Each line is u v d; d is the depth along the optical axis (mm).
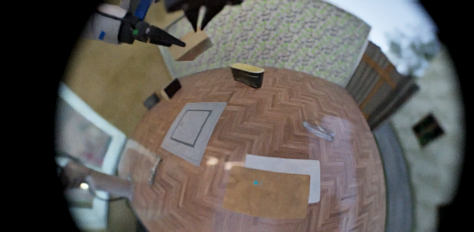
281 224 148
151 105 409
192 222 129
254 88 420
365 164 204
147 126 314
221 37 397
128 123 279
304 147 260
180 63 539
